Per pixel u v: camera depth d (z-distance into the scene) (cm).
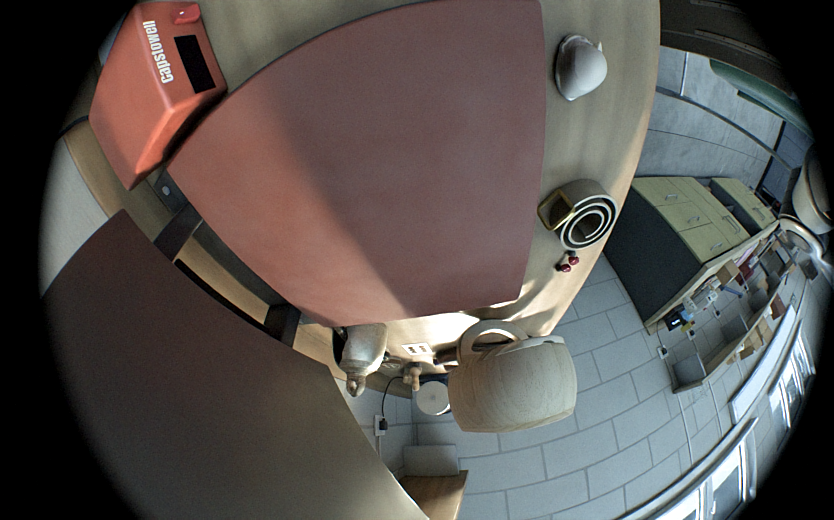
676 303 74.5
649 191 89.8
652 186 92.3
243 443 6.6
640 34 6.3
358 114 10.7
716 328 69.2
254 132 9.8
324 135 11.3
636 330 100.0
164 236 9.7
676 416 54.2
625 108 12.6
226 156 10.3
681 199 79.6
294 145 11.4
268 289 25.6
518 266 23.5
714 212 65.0
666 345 84.8
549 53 10.3
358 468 14.0
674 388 65.7
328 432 15.4
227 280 25.7
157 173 10.8
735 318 52.2
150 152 5.6
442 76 9.4
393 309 28.7
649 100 11.1
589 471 58.8
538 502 56.0
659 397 67.7
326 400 20.0
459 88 10.0
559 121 14.8
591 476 56.4
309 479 8.5
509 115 11.3
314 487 8.2
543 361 24.9
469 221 18.0
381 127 11.6
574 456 67.9
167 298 7.2
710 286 61.1
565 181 19.7
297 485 7.2
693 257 58.1
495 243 20.3
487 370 27.7
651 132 81.5
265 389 12.5
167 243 10.1
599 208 20.9
